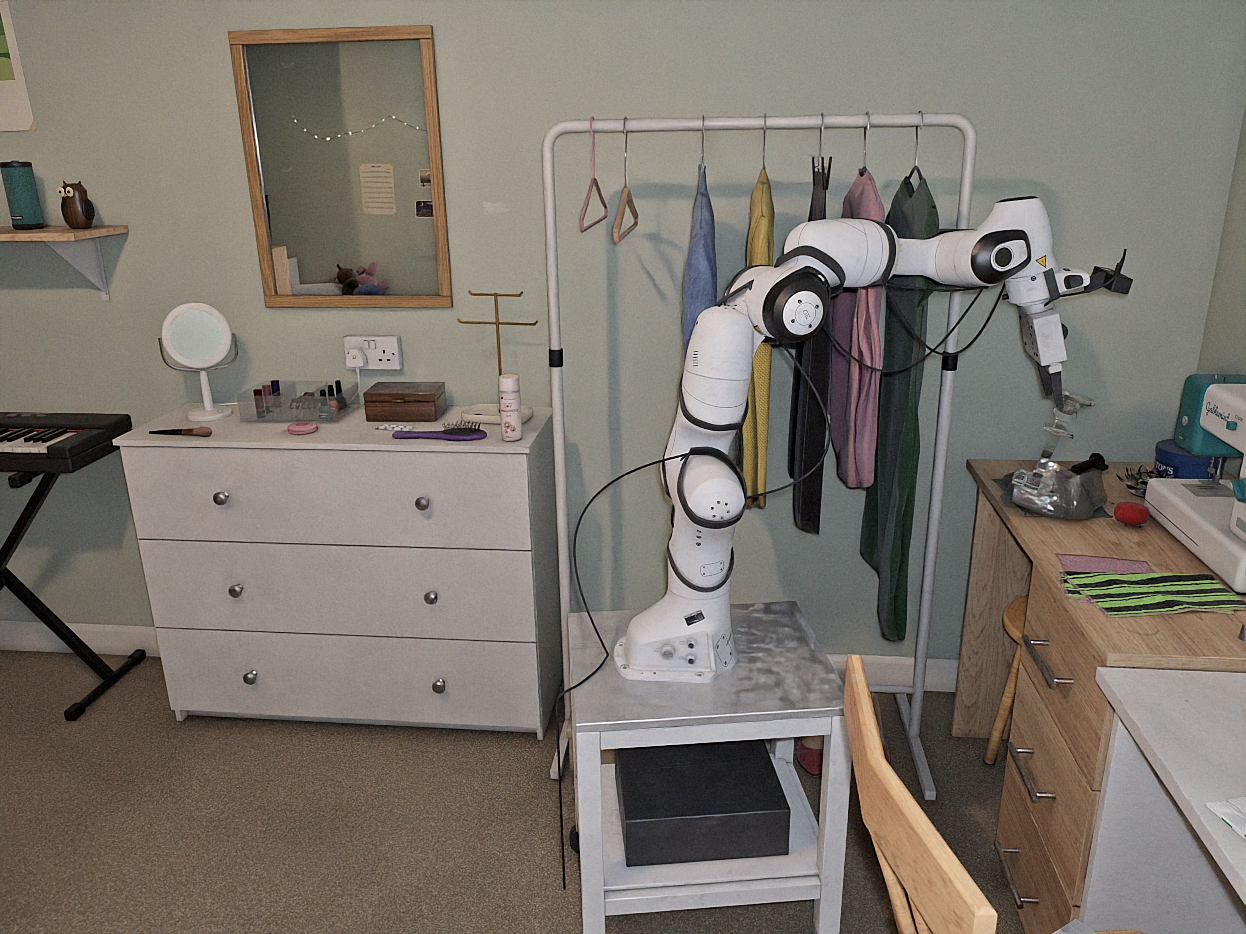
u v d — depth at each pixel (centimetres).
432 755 240.9
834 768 161.2
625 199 200.2
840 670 266.2
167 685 251.5
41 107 240.8
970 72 215.3
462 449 219.8
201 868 204.4
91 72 236.7
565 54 223.4
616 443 253.2
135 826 217.5
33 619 292.1
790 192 227.9
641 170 230.0
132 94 237.3
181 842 212.2
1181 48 209.3
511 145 231.4
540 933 186.2
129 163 243.0
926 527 251.3
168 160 241.7
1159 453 205.9
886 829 90.9
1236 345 213.1
